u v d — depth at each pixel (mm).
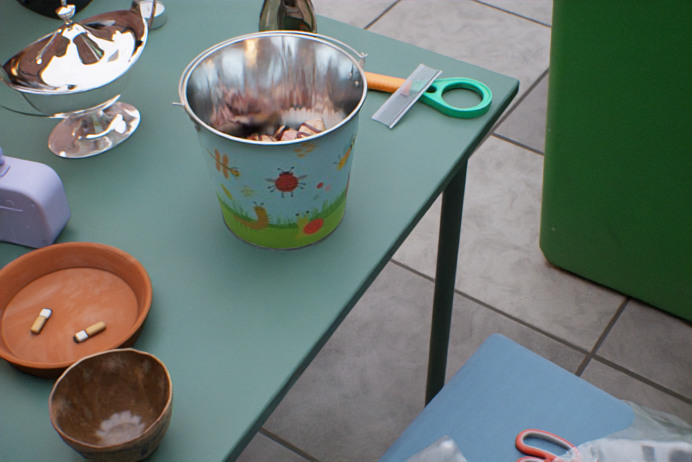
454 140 1082
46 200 919
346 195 979
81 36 988
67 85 977
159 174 1038
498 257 1973
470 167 2156
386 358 1797
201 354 878
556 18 1554
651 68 1518
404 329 1843
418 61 1180
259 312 912
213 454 809
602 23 1510
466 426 1138
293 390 1747
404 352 1807
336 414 1713
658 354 1813
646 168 1652
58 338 878
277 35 950
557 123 1688
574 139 1691
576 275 1942
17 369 864
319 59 956
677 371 1788
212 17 1237
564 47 1576
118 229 982
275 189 893
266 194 899
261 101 992
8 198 915
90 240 971
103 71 996
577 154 1710
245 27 1223
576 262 1890
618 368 1792
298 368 874
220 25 1225
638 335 1843
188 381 858
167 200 1011
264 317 908
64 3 968
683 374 1783
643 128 1601
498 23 2532
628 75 1548
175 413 835
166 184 1027
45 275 928
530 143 2213
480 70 1170
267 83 981
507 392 1171
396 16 2548
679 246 1728
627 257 1811
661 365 1796
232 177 895
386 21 2532
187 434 821
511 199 2088
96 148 1059
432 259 1966
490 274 1941
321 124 972
